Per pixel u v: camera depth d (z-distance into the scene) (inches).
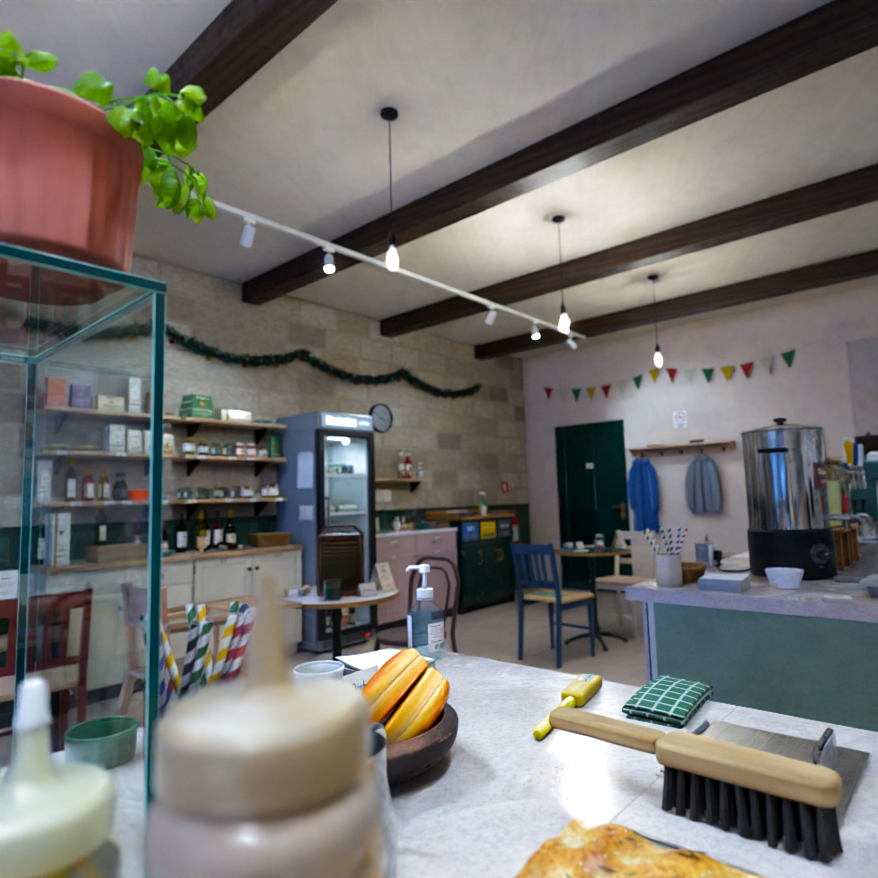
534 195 152.60
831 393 236.04
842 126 127.25
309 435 198.36
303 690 7.94
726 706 33.51
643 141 118.87
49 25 94.61
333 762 6.92
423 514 263.43
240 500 188.56
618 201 157.03
